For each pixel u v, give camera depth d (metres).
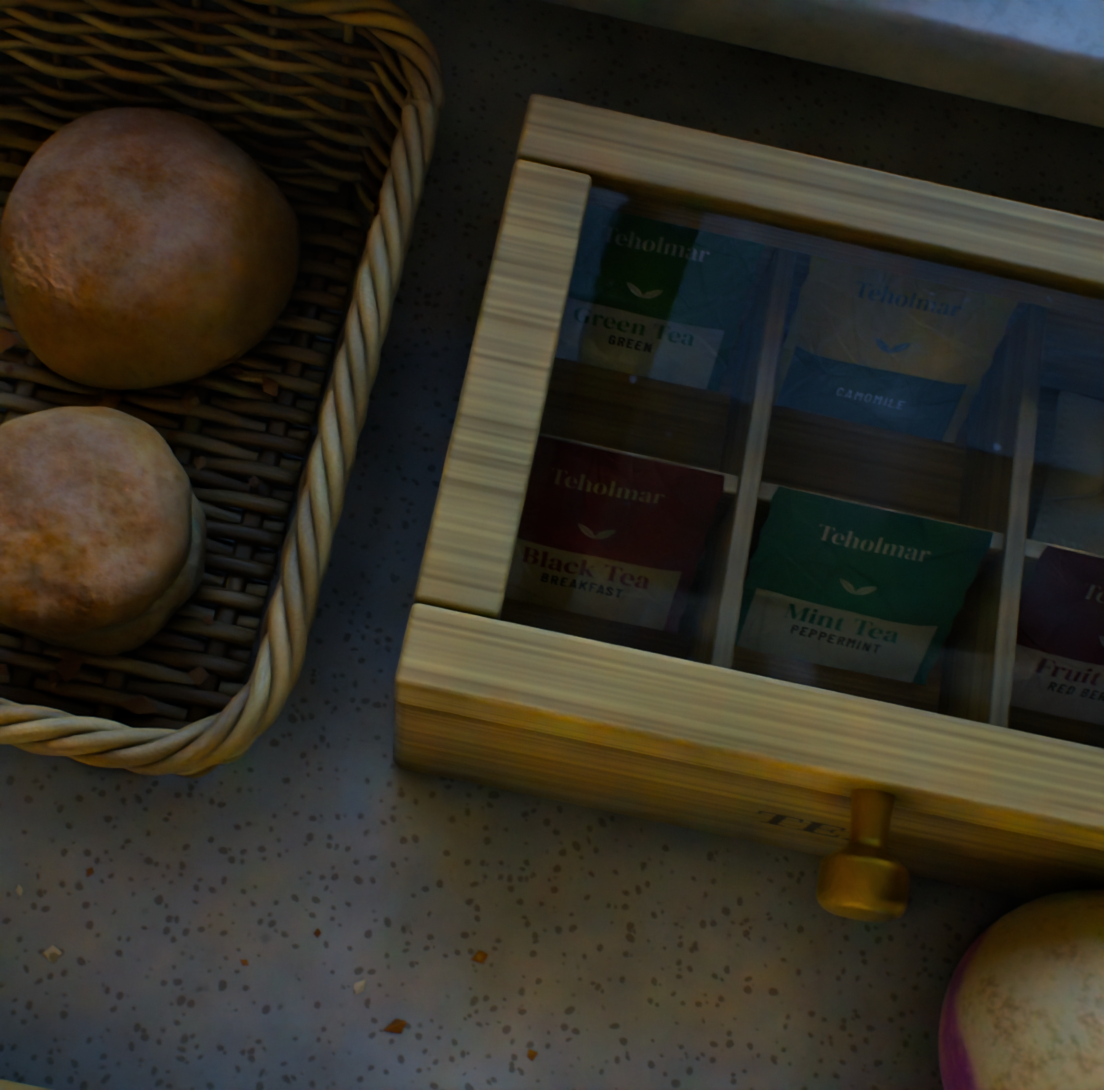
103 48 0.511
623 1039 0.469
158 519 0.452
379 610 0.504
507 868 0.482
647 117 0.575
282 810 0.480
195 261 0.475
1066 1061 0.412
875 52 0.493
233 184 0.485
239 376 0.519
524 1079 0.462
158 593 0.460
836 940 0.485
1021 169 0.584
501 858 0.482
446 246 0.549
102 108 0.535
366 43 0.573
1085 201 0.583
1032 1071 0.415
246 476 0.507
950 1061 0.437
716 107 0.580
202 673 0.482
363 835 0.480
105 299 0.472
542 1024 0.468
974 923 0.491
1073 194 0.583
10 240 0.483
